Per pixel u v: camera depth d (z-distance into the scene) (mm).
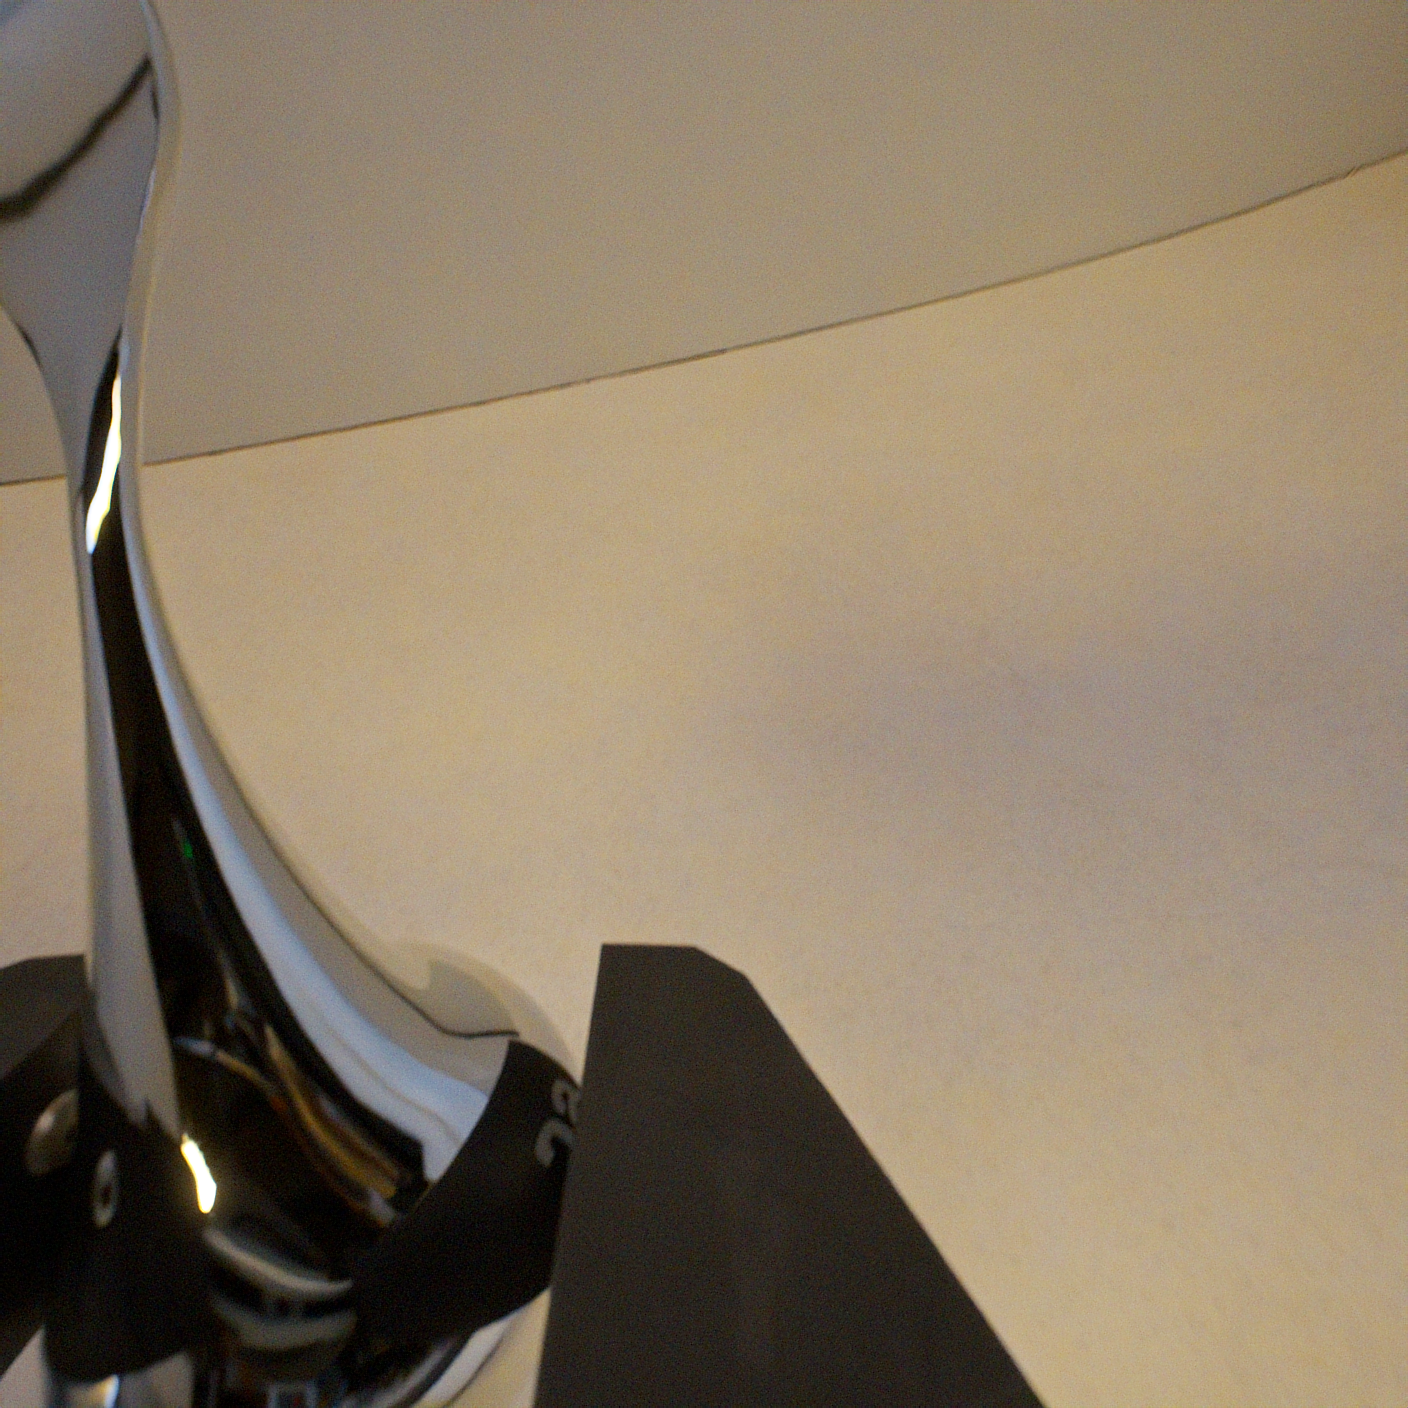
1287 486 418
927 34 478
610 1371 57
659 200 481
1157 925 275
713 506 438
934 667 353
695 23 440
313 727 349
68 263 94
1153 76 535
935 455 456
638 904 287
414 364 493
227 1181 74
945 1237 222
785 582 395
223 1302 74
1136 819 300
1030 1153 234
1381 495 408
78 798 331
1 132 97
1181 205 592
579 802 316
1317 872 285
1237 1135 237
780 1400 56
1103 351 514
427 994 89
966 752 323
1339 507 405
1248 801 304
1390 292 521
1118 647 355
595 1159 71
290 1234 74
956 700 341
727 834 303
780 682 352
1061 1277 217
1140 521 409
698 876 293
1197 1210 226
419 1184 78
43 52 96
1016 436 463
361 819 317
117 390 89
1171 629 361
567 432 492
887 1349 58
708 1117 75
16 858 314
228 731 349
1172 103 549
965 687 345
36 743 350
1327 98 585
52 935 293
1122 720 330
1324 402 460
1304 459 431
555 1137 88
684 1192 68
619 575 404
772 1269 63
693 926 280
